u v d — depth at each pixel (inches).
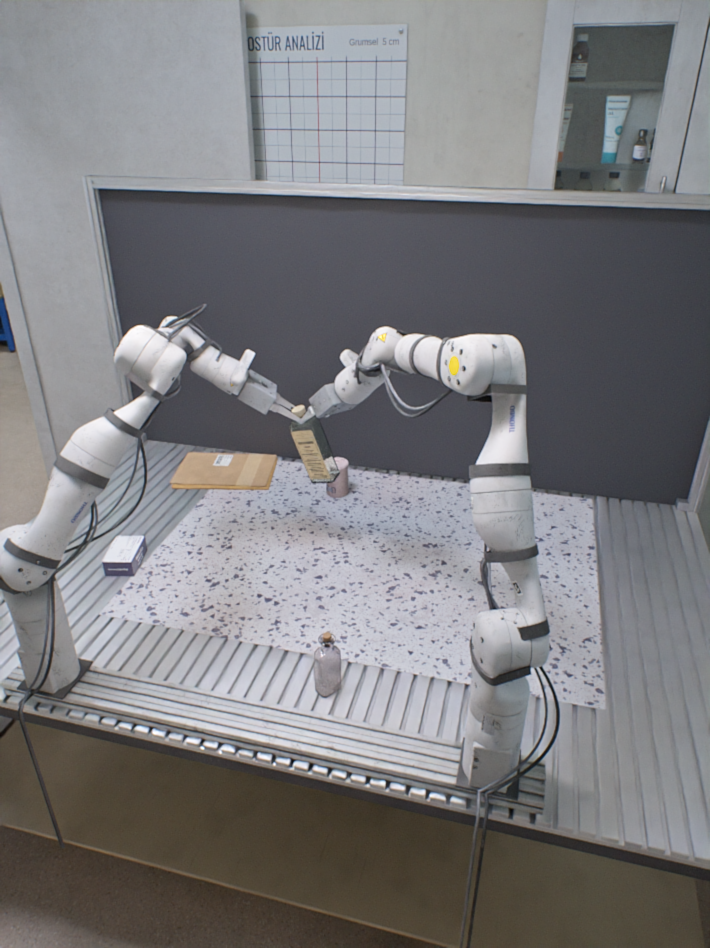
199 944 66.37
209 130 91.03
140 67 89.73
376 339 51.67
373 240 74.58
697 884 71.48
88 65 91.41
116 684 53.89
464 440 82.77
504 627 40.19
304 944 66.38
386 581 67.26
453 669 56.96
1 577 49.71
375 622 62.03
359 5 85.79
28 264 107.99
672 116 72.47
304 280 78.60
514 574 41.25
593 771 48.44
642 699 54.19
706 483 76.52
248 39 90.76
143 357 47.43
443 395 45.20
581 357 74.74
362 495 81.70
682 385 73.42
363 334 79.81
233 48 85.66
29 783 71.27
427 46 85.84
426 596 65.25
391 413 83.56
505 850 65.02
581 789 47.16
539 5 80.88
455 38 84.65
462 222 71.44
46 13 89.81
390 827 67.04
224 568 69.07
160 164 94.93
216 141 91.44
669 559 71.35
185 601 64.56
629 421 76.65
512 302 73.90
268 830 66.75
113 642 59.75
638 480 79.56
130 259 82.86
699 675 56.51
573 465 80.73
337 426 86.26
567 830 44.79
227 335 84.28
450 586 66.58
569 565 69.58
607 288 70.85
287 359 83.73
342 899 61.04
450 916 59.78
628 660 57.93
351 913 59.99
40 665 49.54
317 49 89.10
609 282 70.54
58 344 113.46
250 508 79.09
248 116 89.39
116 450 48.23
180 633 61.02
